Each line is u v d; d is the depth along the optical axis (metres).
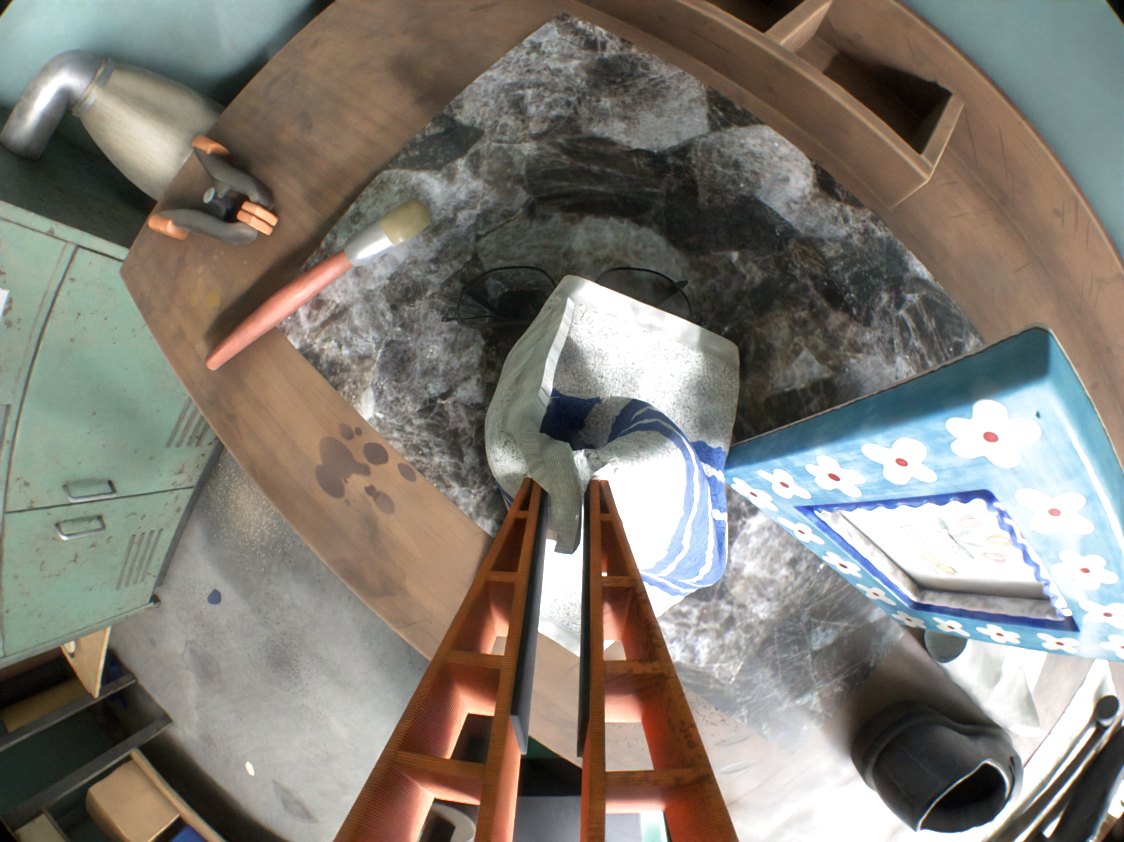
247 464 0.254
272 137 0.260
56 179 0.293
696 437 0.208
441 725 0.052
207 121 0.480
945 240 0.221
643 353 0.208
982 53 0.139
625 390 0.214
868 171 0.215
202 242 0.263
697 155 0.234
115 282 0.395
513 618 0.059
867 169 0.214
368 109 0.253
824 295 0.227
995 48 0.127
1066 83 0.097
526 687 0.056
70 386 0.397
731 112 0.233
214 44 0.522
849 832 0.214
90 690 0.743
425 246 0.245
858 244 0.226
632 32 0.240
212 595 0.919
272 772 0.906
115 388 0.489
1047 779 0.184
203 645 0.926
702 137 0.234
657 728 0.053
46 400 0.360
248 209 0.232
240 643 0.914
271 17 0.577
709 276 0.233
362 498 0.247
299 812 0.899
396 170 0.248
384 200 0.248
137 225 0.453
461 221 0.244
